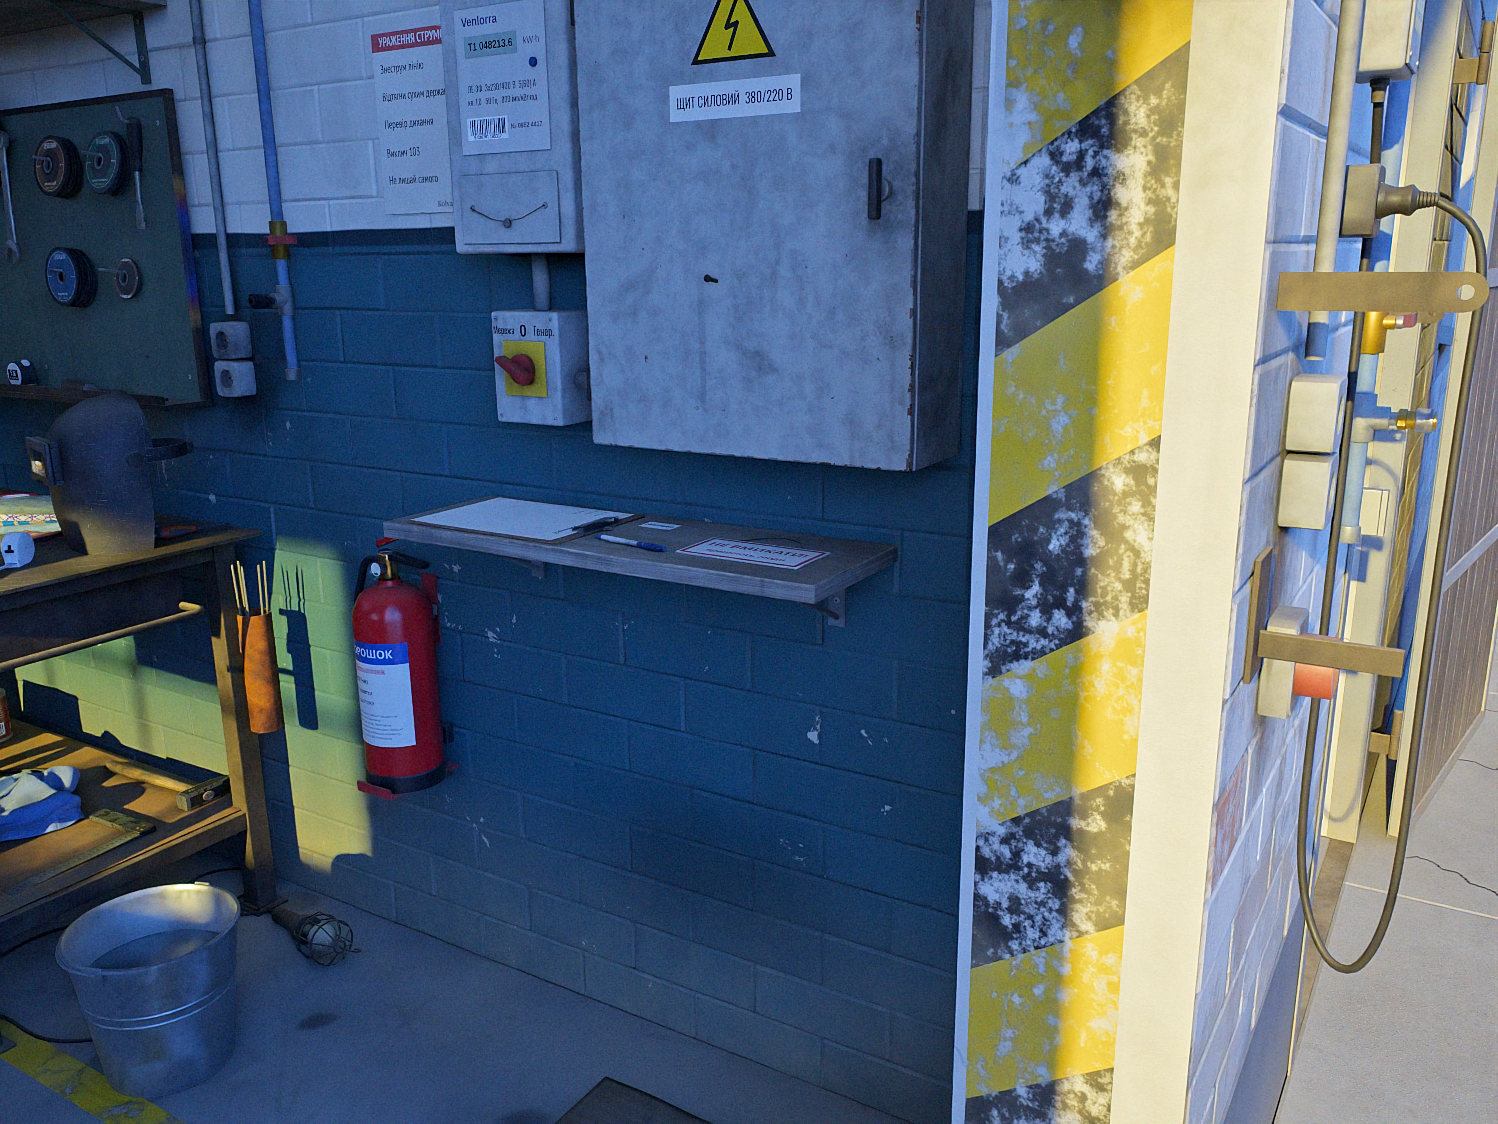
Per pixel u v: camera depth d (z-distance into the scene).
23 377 2.770
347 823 2.650
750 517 1.916
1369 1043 2.200
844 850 1.960
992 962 1.274
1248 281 1.000
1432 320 1.774
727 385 1.680
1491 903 2.658
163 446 2.506
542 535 1.854
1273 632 1.147
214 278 2.479
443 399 2.212
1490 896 2.687
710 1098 2.079
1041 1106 1.281
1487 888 2.720
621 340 1.759
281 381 2.440
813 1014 2.070
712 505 1.949
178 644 2.843
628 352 1.757
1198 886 1.137
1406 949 2.490
